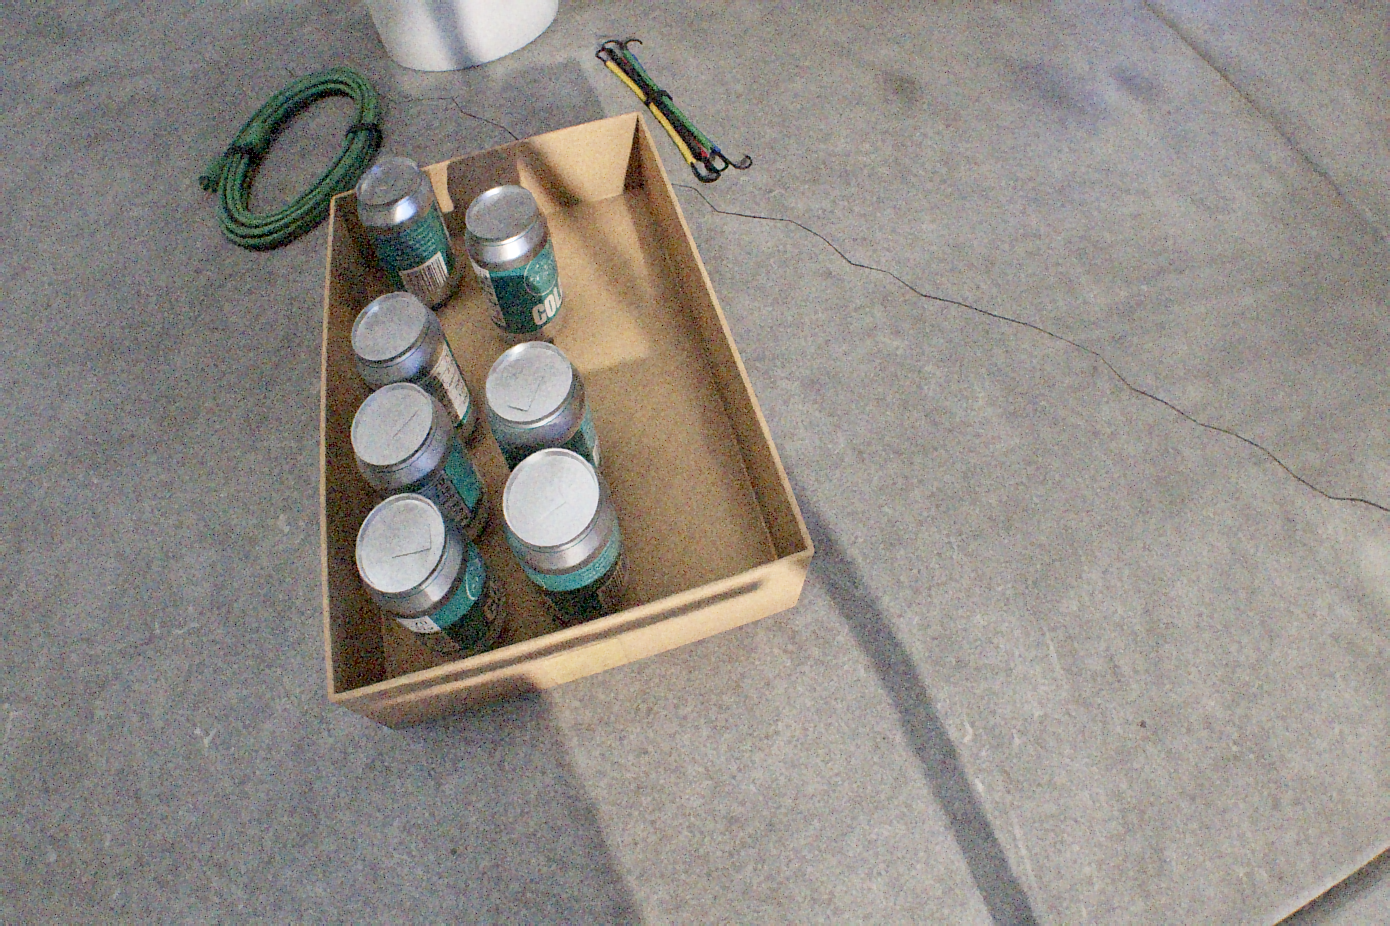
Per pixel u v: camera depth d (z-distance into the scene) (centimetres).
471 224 47.5
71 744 40.3
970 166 70.0
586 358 56.2
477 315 58.6
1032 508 50.1
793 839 39.2
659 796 40.5
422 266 54.0
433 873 37.8
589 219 64.3
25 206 71.2
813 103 75.1
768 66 79.0
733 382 48.0
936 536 49.1
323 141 73.9
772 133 72.1
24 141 79.0
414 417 39.4
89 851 36.9
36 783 38.8
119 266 64.7
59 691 42.2
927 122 73.8
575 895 37.5
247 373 56.8
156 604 45.9
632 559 47.7
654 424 53.0
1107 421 53.9
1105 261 63.3
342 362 49.5
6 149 78.3
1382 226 68.3
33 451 52.7
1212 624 45.0
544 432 39.6
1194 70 83.6
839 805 40.1
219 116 78.3
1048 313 59.7
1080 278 62.0
